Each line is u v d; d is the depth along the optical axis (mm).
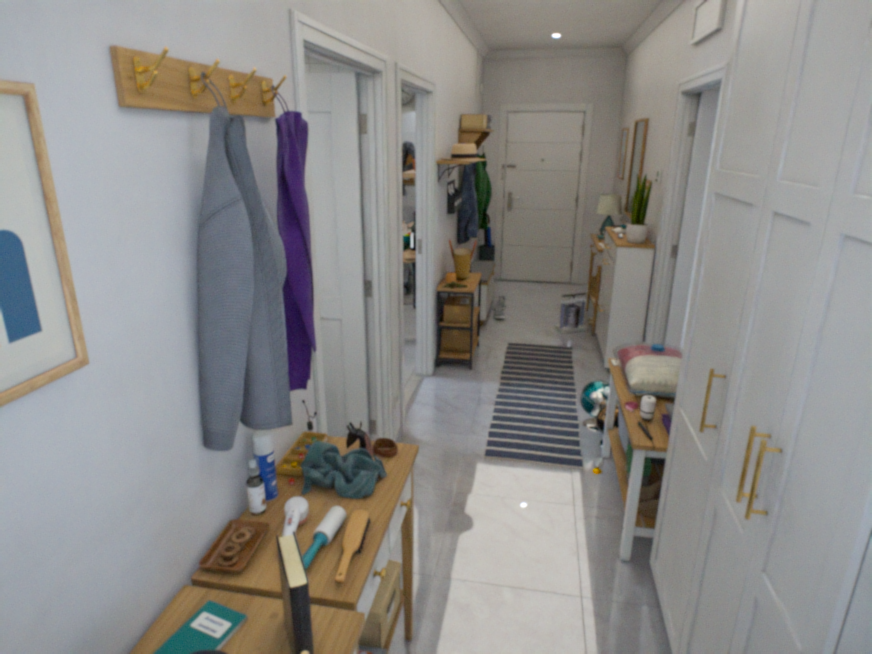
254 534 1429
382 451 1781
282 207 1525
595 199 6796
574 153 6677
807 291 1150
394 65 2798
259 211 1249
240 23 1390
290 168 1513
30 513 884
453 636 2107
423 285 4153
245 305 1237
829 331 1071
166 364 1191
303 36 1721
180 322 1229
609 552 2538
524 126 6684
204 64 1226
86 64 935
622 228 4762
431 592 2309
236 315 1241
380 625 1749
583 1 4103
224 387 1283
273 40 1561
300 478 1682
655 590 2327
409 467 1743
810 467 1109
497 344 5061
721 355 1667
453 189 4859
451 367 4552
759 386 1378
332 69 2747
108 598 1066
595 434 3543
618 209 5519
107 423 1034
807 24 1230
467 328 4401
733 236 1630
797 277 1216
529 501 2889
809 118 1208
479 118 4950
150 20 1078
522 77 6523
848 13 1076
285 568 1035
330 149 2682
